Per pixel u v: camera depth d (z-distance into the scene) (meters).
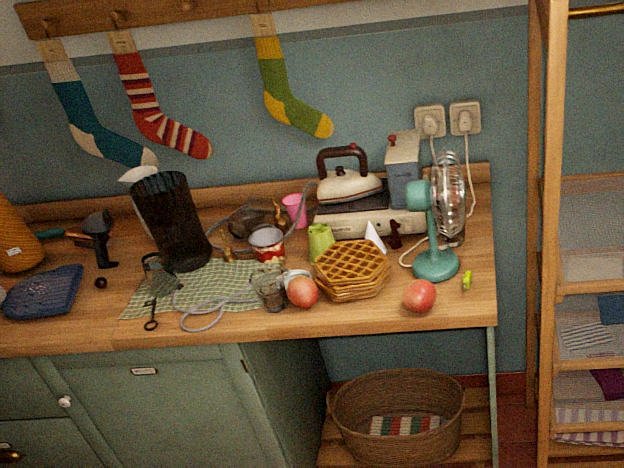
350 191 1.858
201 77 1.869
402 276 1.764
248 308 1.742
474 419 2.489
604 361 1.758
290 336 1.696
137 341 1.728
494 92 1.868
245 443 2.040
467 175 2.025
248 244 1.959
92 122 1.906
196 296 1.807
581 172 2.028
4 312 1.834
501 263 2.274
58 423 1.995
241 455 2.083
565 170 2.025
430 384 2.434
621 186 1.868
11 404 1.942
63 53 1.776
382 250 1.832
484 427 2.457
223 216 2.087
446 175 1.572
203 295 1.808
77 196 2.152
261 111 1.931
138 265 1.952
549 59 1.228
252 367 1.832
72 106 1.874
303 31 1.774
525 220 2.153
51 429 2.016
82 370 1.839
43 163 2.074
